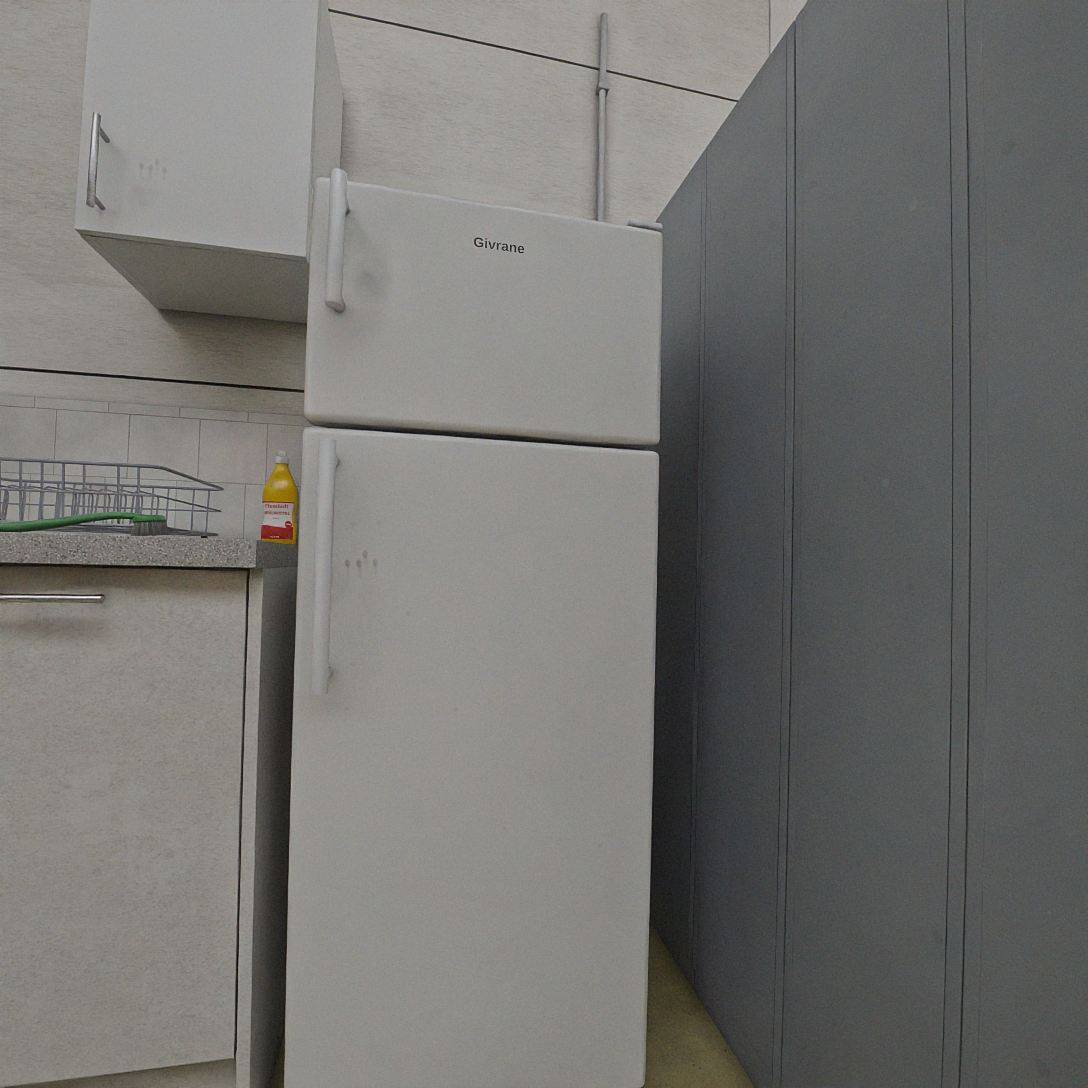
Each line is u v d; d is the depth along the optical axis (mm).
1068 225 506
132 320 1304
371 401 815
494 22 1512
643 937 892
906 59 688
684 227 1300
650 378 913
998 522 565
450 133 1479
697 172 1242
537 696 861
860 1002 717
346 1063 789
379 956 802
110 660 778
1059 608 507
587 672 880
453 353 843
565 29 1557
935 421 640
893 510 695
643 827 896
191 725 799
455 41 1487
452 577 836
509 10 1522
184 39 1039
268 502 1280
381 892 805
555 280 880
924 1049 623
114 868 773
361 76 1431
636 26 1606
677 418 1310
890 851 682
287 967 778
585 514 884
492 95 1507
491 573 849
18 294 1253
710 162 1184
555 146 1544
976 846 575
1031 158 539
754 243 1014
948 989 598
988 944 558
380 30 1444
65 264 1275
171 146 1031
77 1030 758
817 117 851
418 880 817
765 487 962
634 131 1597
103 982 767
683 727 1234
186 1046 788
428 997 816
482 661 844
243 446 1345
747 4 1690
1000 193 569
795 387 890
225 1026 800
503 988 841
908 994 647
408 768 817
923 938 631
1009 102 560
